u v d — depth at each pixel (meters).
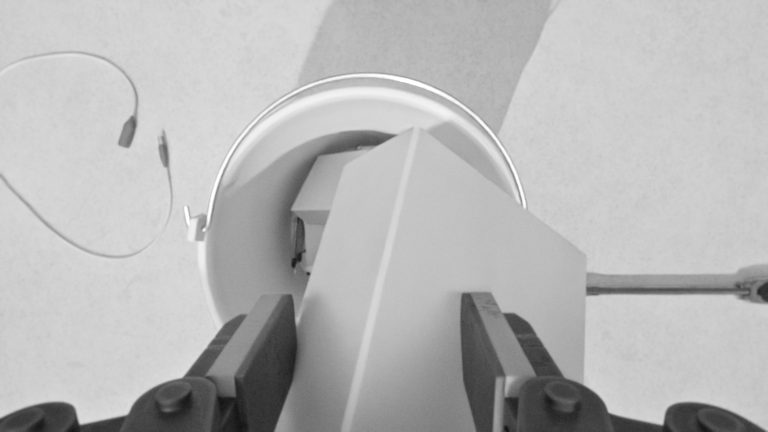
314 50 0.654
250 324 0.090
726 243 0.673
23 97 0.665
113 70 0.660
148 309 0.692
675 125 0.658
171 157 0.670
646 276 0.679
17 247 0.685
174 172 0.672
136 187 0.675
